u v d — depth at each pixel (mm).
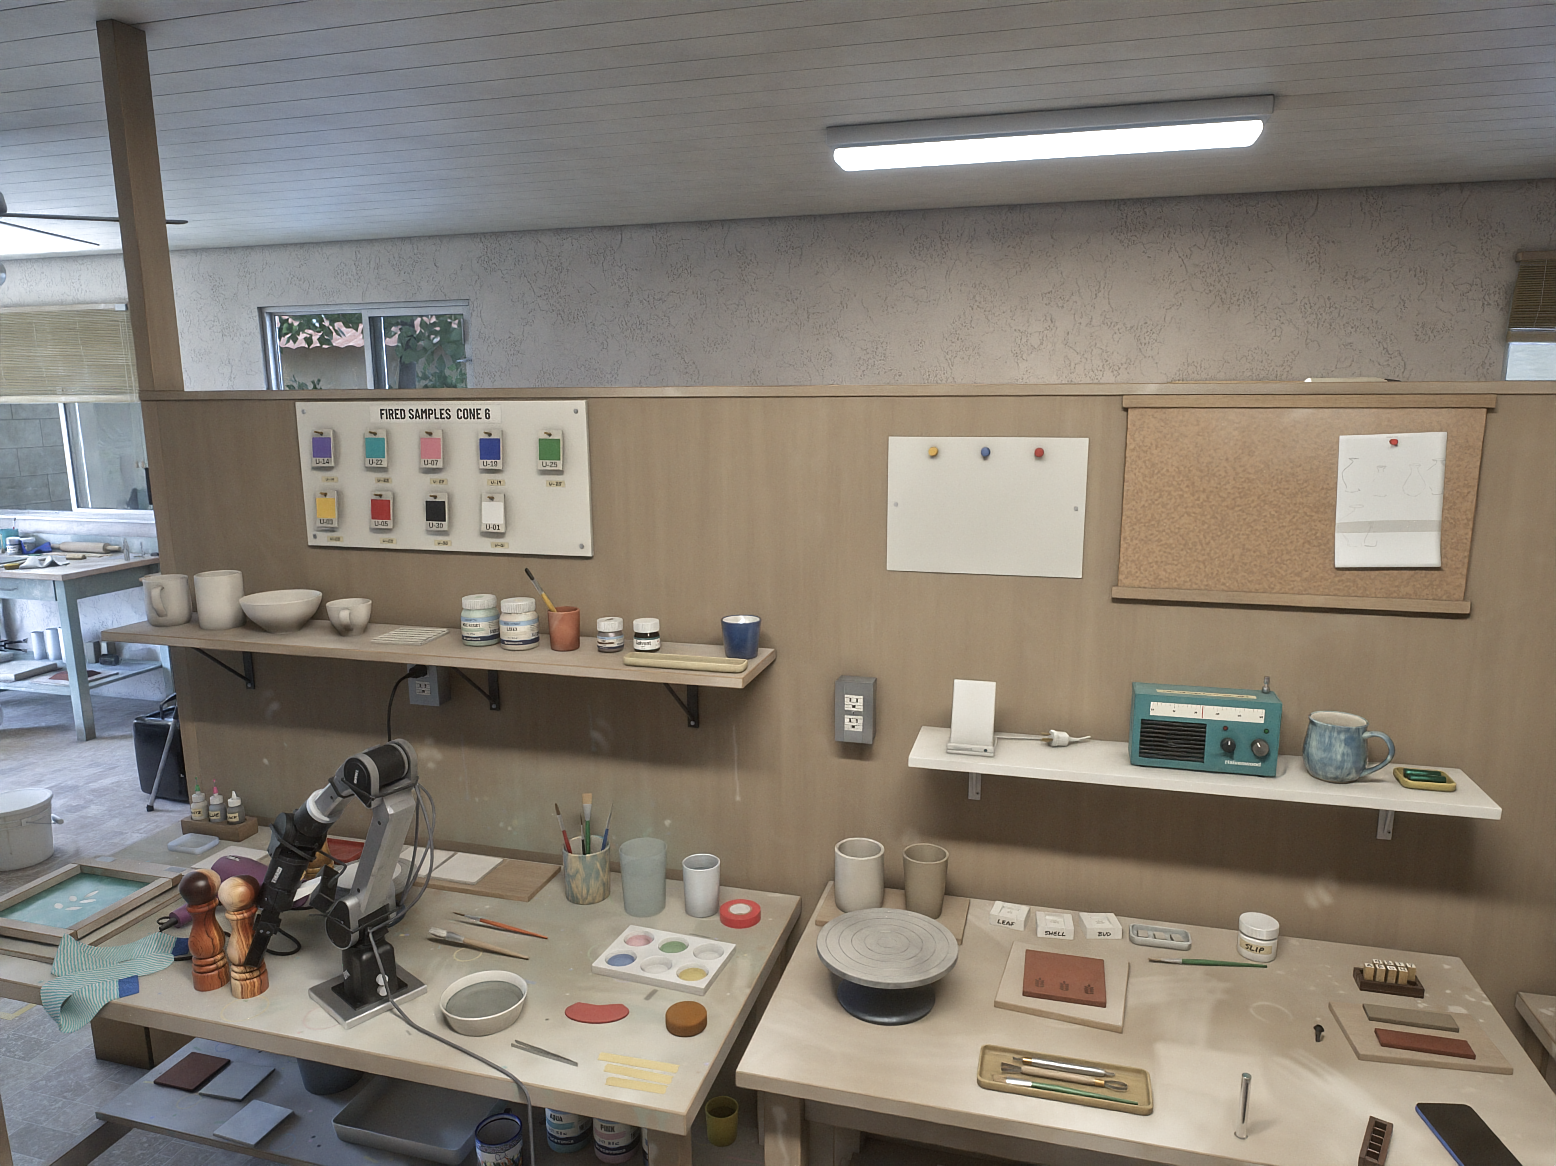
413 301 5024
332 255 5066
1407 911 1712
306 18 2075
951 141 2874
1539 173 3591
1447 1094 1365
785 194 3942
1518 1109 1335
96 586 5296
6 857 3770
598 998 1667
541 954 1800
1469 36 2207
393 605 2142
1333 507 1618
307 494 2132
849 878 1815
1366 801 1538
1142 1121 1320
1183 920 1817
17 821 3761
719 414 1874
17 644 6130
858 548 1851
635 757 2054
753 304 4546
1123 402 1670
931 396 1766
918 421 1780
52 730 5389
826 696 1920
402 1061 1516
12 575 5098
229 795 2361
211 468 2203
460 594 2094
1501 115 2838
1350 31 2178
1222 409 1635
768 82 2526
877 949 1562
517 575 2050
